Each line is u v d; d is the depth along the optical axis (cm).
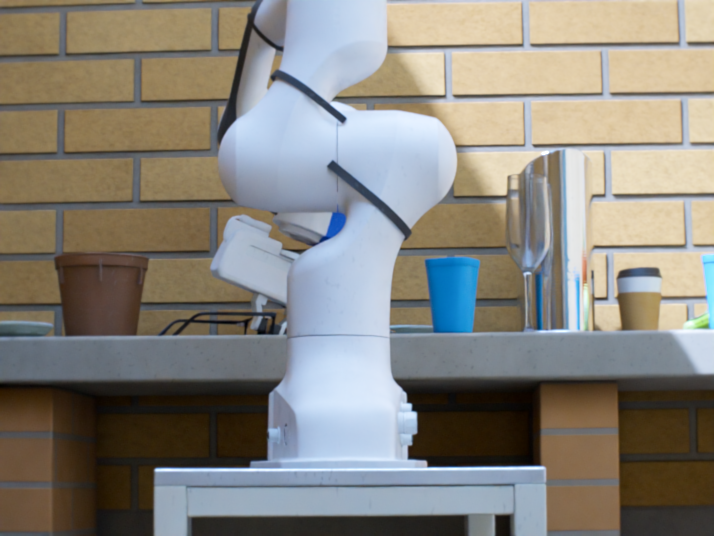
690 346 238.4
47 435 245.7
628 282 264.2
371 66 207.2
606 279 274.2
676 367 238.2
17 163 281.2
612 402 242.1
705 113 276.2
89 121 281.3
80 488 263.0
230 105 248.0
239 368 241.3
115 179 280.1
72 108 282.1
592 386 242.5
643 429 271.3
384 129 202.4
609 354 238.9
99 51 282.5
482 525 219.1
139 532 273.5
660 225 274.7
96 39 282.8
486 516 219.3
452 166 204.4
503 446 272.1
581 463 241.4
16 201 280.6
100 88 281.9
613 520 240.3
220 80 280.9
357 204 201.5
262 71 245.1
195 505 182.5
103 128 281.1
